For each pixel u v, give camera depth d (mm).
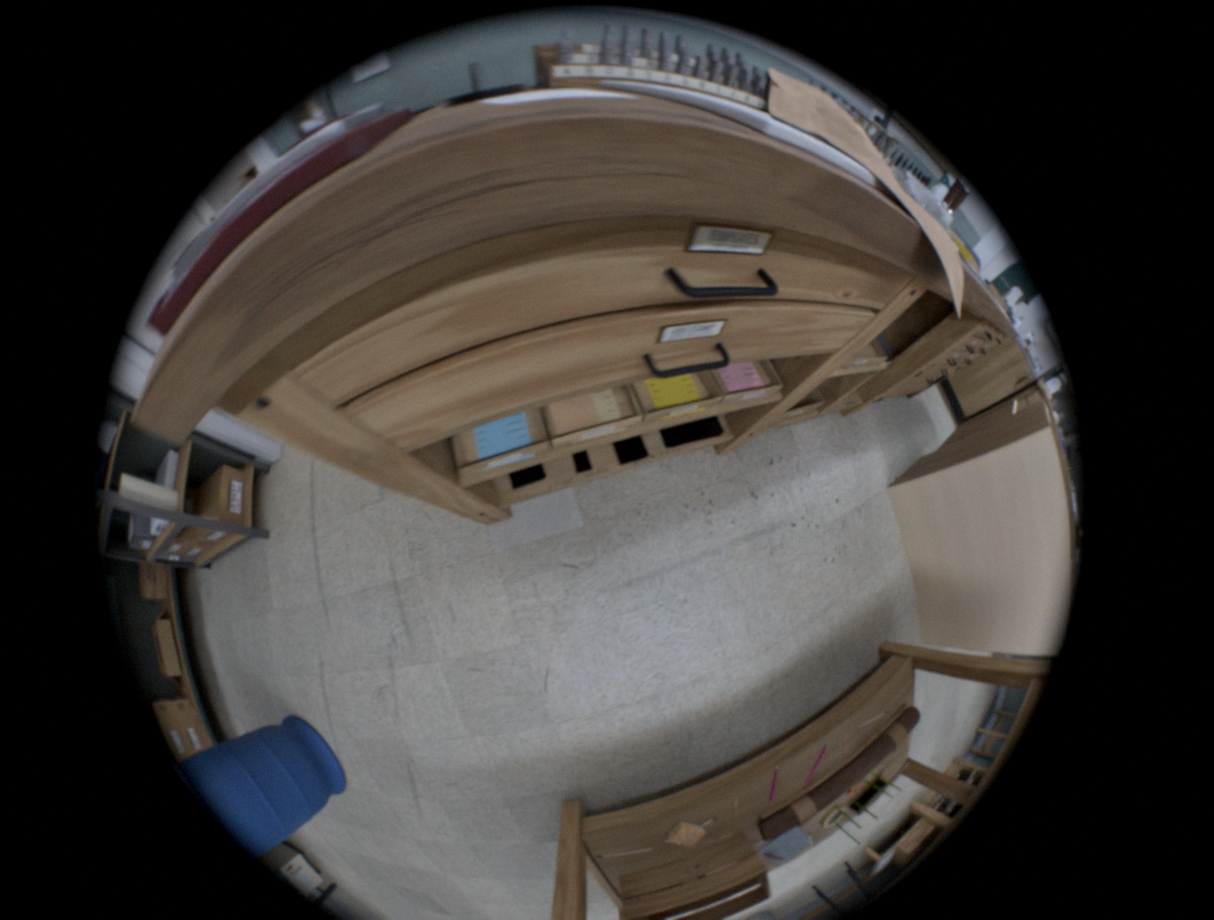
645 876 436
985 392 753
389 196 63
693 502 940
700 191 96
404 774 695
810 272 196
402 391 228
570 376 303
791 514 936
